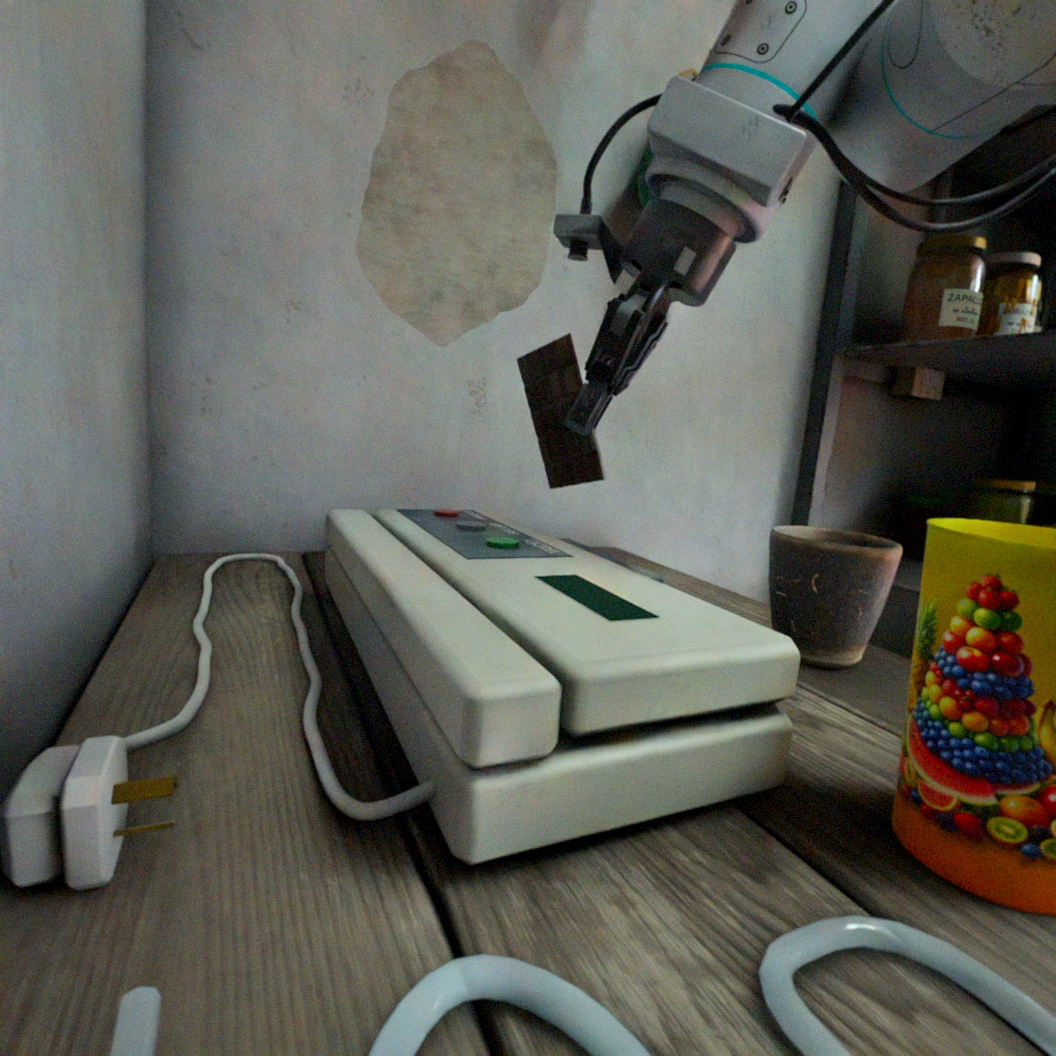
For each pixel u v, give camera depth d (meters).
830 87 0.384
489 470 0.724
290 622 0.425
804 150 0.402
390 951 0.168
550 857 0.211
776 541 0.423
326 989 0.155
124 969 0.155
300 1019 0.146
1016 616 0.189
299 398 0.621
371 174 0.608
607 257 0.454
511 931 0.178
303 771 0.250
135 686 0.311
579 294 0.731
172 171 0.539
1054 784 0.189
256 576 0.534
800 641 0.416
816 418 0.908
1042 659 0.185
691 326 0.808
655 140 0.395
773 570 0.429
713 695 0.226
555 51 0.664
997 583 0.193
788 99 0.378
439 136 0.629
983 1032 0.155
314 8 0.561
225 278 0.573
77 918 0.169
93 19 0.337
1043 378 0.957
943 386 1.045
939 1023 0.157
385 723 0.296
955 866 0.210
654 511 0.839
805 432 0.926
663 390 0.808
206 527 0.606
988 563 0.195
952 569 0.207
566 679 0.204
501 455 0.727
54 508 0.282
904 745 0.235
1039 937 0.189
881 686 0.391
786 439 0.919
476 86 0.635
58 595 0.288
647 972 0.168
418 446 0.682
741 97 0.381
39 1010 0.142
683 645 0.229
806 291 0.882
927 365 0.934
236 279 0.577
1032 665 0.187
